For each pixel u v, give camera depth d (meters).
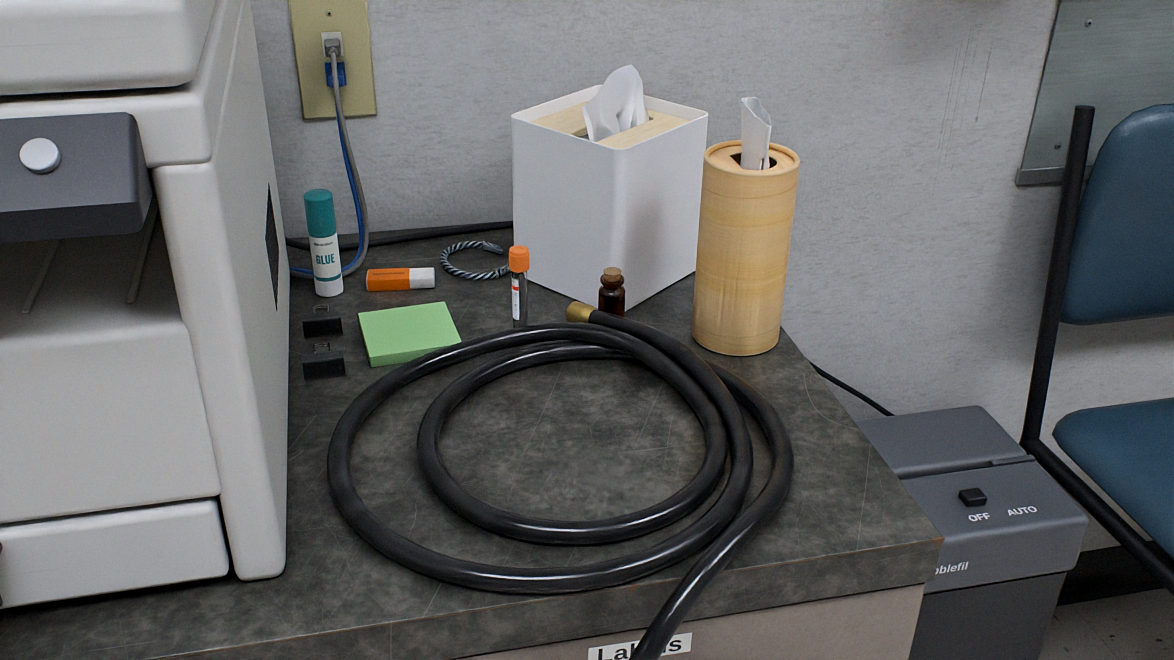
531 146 0.920
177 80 0.485
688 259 0.995
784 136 1.134
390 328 0.891
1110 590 1.650
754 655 0.709
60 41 0.463
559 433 0.781
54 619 0.614
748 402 0.802
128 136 0.481
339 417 0.795
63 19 0.459
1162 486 1.147
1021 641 1.225
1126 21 1.153
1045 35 1.144
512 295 0.887
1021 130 1.197
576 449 0.764
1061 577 1.183
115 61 0.472
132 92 0.492
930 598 1.150
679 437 0.779
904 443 1.251
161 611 0.621
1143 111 1.127
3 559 0.588
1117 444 1.212
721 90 1.092
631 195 0.887
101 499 0.585
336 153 1.034
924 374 1.347
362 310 0.938
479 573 0.632
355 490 0.702
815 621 0.706
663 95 1.080
